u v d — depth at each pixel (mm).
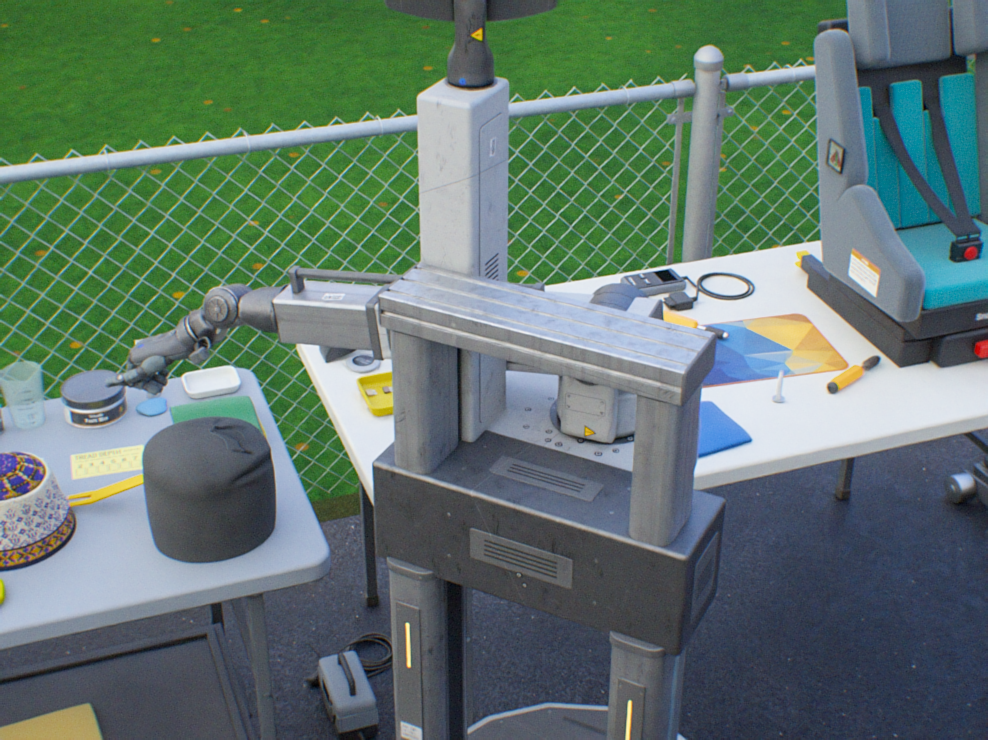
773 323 3105
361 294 2250
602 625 2005
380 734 3104
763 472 2690
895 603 3478
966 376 2929
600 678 3254
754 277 3287
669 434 1816
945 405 2836
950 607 3467
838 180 2969
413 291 1928
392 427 2758
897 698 3206
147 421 2770
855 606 3468
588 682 3243
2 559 2384
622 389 1809
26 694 2765
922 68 3087
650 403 1805
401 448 2032
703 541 1935
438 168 1914
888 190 3082
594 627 2014
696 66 3532
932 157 3104
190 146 3197
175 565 2404
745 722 3141
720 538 2017
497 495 1997
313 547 2447
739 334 3064
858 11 2925
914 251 3020
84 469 2634
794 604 3473
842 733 3116
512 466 2053
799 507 3801
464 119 1861
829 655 3323
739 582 3541
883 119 3050
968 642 3363
